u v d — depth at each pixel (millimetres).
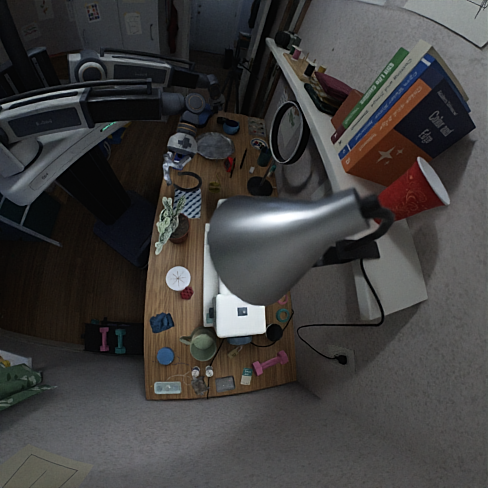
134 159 1587
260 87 1286
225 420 412
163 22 914
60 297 1003
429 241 245
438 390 173
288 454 262
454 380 153
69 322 969
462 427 103
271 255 123
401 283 225
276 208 128
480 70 91
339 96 311
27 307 869
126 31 840
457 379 149
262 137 1074
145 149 1663
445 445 111
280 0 784
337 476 175
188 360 557
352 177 276
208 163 879
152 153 1668
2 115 161
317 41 501
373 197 93
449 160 195
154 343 546
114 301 1137
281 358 599
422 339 234
